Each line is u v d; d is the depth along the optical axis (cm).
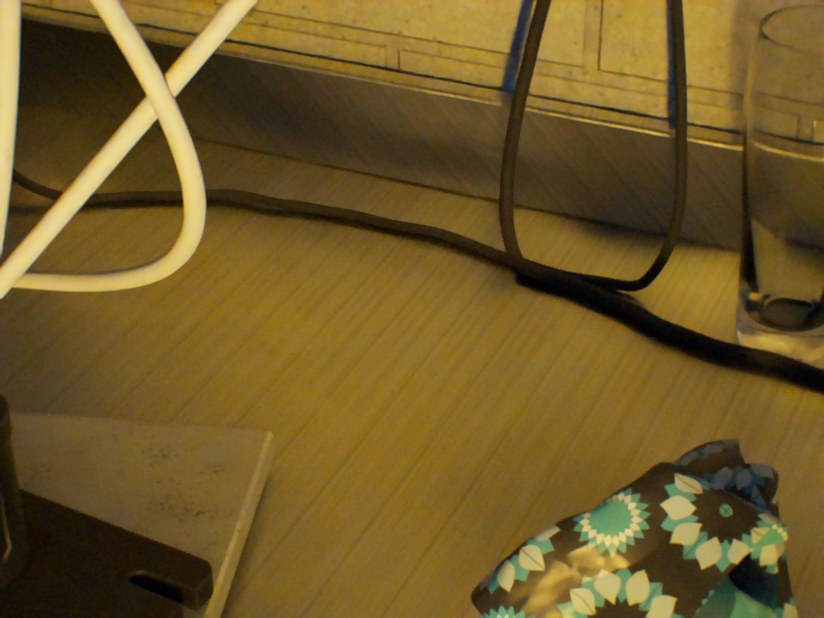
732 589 59.4
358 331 80.6
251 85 94.3
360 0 90.7
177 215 90.3
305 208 90.2
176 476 68.2
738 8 82.1
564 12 86.1
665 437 73.4
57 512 64.6
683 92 78.7
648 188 87.2
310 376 77.4
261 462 69.1
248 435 70.5
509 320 81.4
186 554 62.6
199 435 70.5
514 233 84.8
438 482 70.8
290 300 83.0
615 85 86.9
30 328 80.9
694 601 59.0
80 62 98.5
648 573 59.5
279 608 64.3
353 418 74.7
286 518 68.8
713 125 85.8
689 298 83.1
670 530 60.1
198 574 61.6
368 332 80.6
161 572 61.7
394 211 90.6
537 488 70.4
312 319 81.5
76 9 98.9
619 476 71.1
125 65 97.3
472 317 81.7
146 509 66.4
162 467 68.7
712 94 85.0
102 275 55.8
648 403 75.6
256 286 84.1
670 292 83.6
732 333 80.4
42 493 67.2
